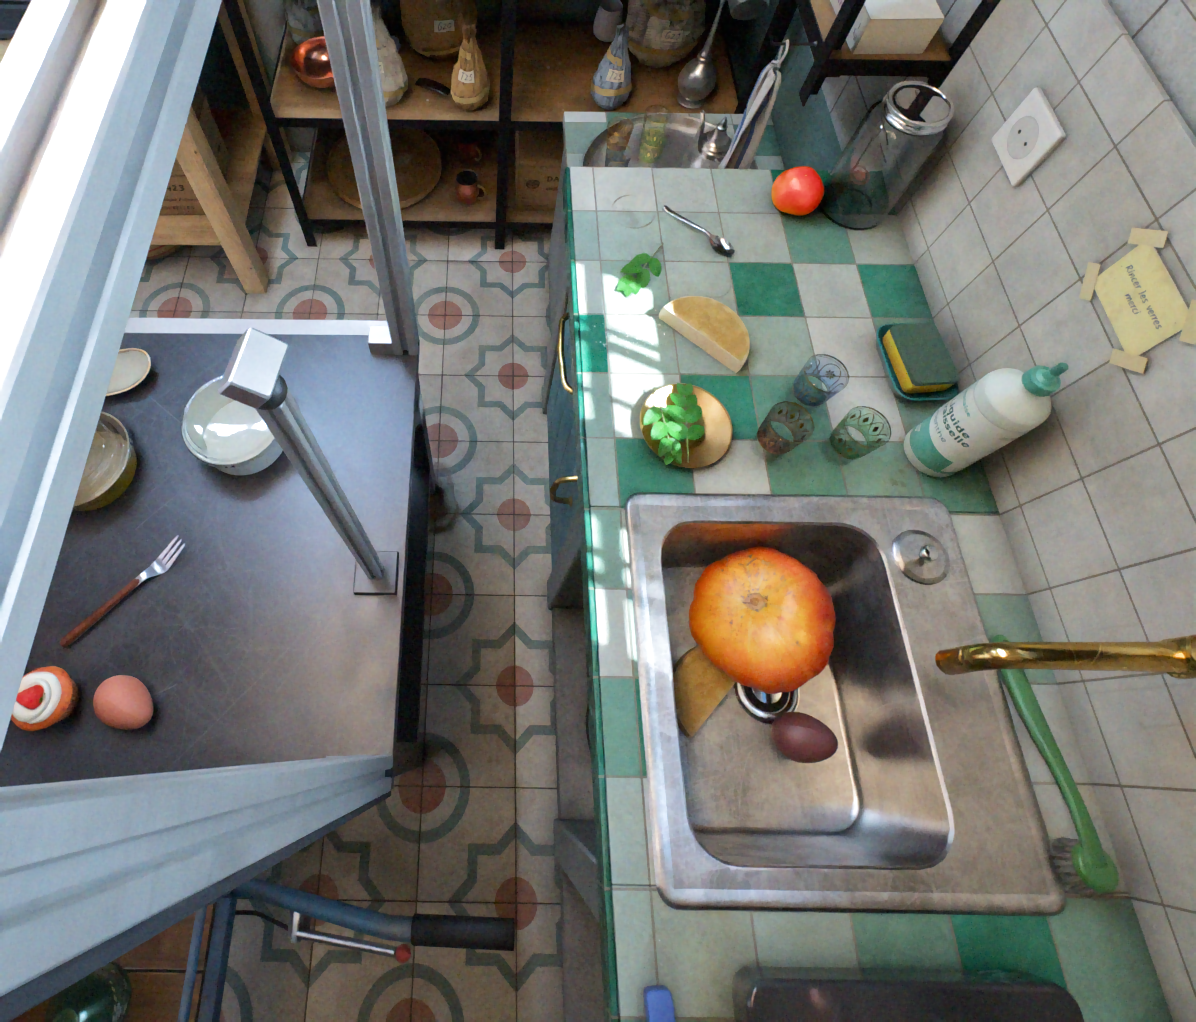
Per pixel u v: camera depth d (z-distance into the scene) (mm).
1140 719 701
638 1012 666
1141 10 726
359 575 988
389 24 1913
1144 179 707
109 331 205
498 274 2131
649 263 1077
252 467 1047
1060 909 701
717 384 987
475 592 1684
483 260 2155
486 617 1656
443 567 1712
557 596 1505
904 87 977
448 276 2126
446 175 2160
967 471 926
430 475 1624
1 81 209
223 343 1182
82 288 204
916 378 940
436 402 1924
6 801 168
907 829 794
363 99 708
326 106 1761
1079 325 781
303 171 2326
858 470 926
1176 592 667
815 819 884
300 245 2180
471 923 821
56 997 923
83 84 209
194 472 1073
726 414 949
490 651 1621
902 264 1087
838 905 702
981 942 691
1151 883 686
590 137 1630
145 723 883
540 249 2176
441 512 1777
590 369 997
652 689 796
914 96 968
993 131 920
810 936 693
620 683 802
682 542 957
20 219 184
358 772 635
